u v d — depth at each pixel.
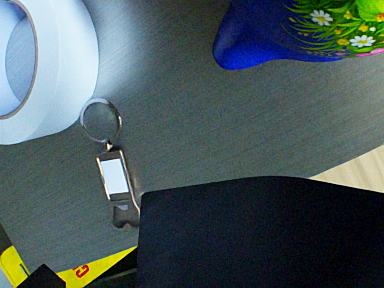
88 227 0.226
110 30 0.188
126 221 0.214
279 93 0.166
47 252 0.247
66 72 0.167
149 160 0.199
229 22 0.156
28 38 0.209
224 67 0.170
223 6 0.166
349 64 0.152
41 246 0.248
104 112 0.202
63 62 0.163
